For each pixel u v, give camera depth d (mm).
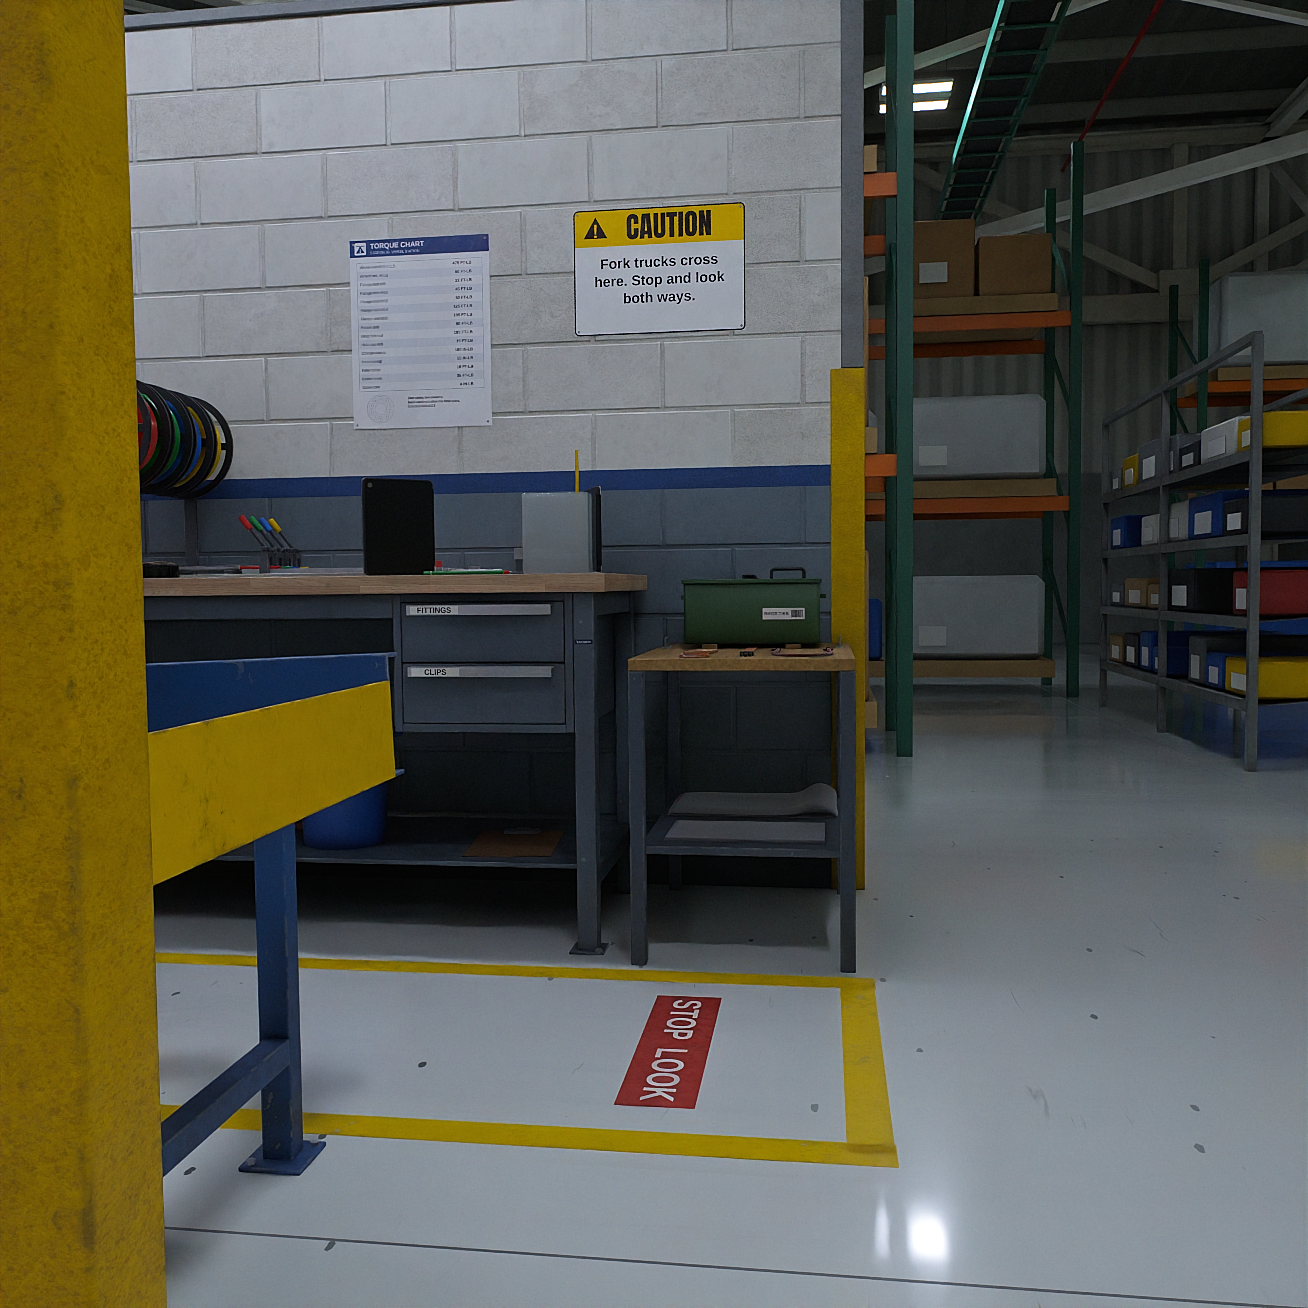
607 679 3371
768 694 3525
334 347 3656
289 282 3665
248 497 3722
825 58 3402
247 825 1345
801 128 3422
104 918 522
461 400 3606
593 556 3399
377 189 3610
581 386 3554
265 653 3743
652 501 3543
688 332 3500
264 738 1395
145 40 3688
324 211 3641
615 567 3569
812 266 3439
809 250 3438
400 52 3576
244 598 3027
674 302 3499
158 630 3790
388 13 3575
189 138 3685
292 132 3638
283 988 1854
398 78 3586
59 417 494
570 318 3547
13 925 508
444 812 3692
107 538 525
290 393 3684
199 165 3686
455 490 3626
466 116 3559
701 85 3456
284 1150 1869
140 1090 550
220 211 3684
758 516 3501
